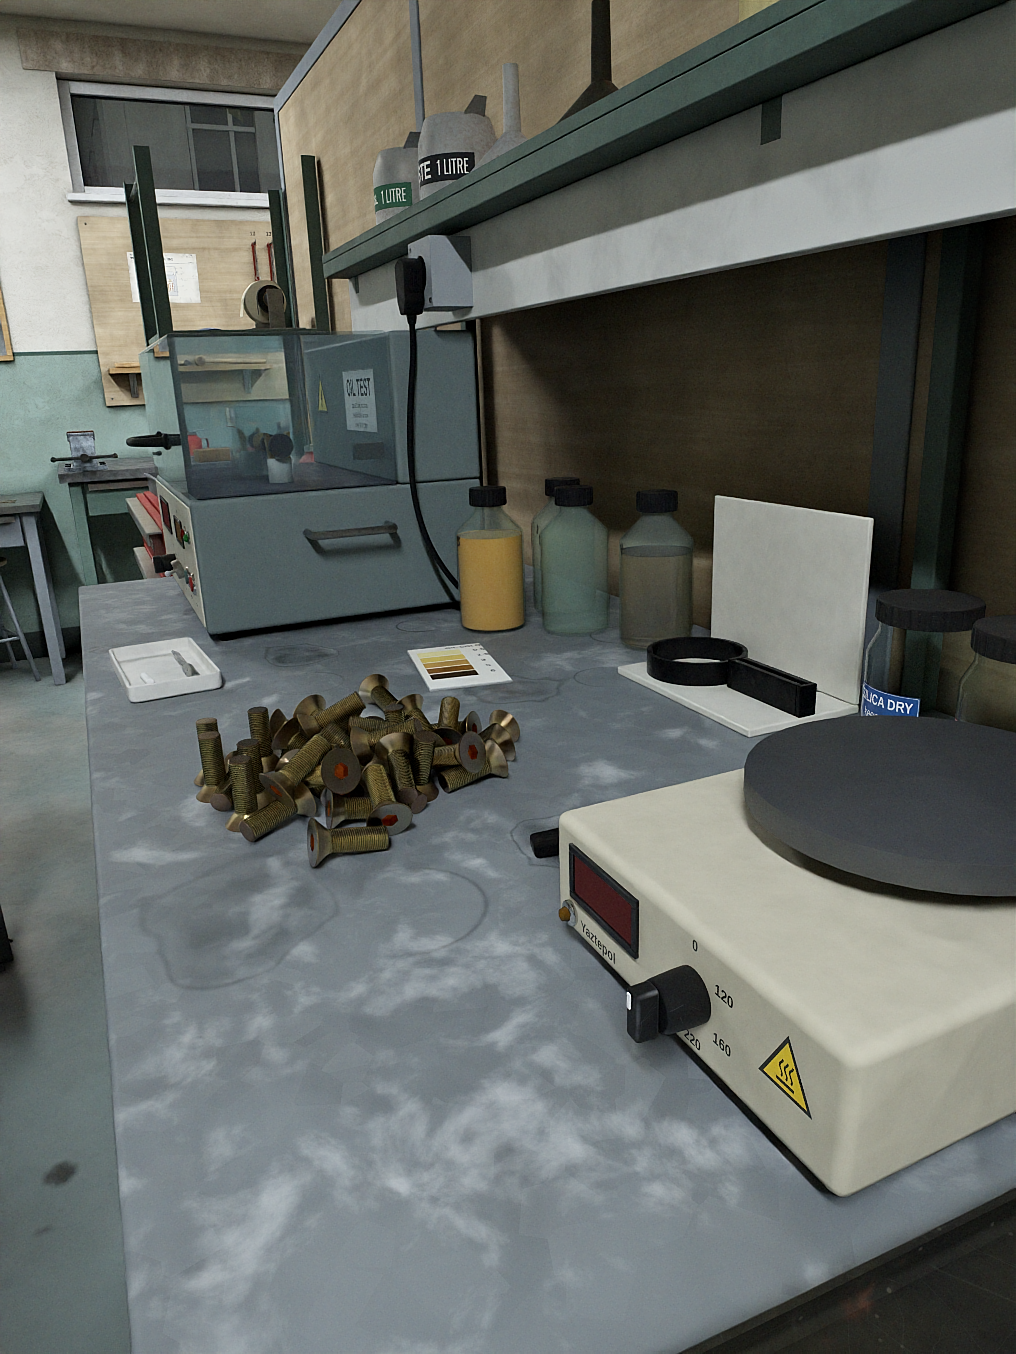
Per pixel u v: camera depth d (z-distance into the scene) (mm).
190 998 458
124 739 810
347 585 1154
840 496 886
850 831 385
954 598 687
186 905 542
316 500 1110
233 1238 325
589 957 480
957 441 737
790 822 400
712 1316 292
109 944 505
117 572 4481
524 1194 340
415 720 666
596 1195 338
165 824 646
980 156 476
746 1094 355
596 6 884
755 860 419
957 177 490
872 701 702
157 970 481
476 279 1061
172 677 971
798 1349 277
